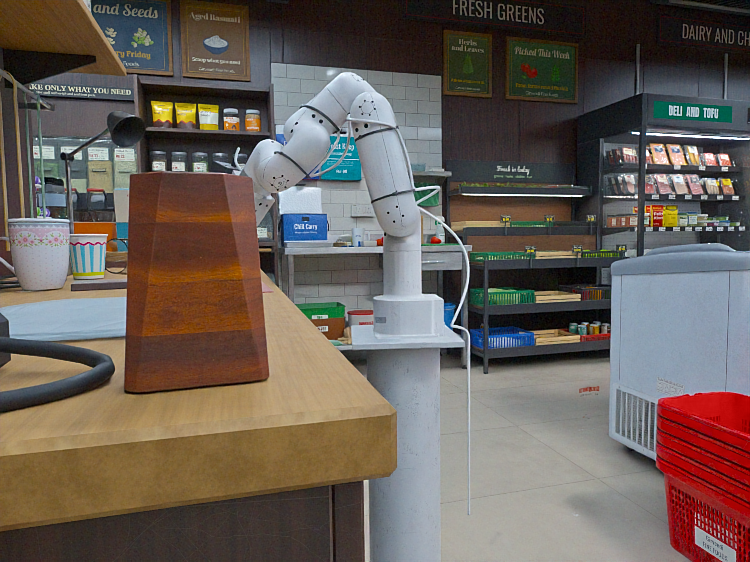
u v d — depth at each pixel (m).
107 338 0.414
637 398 2.084
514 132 4.280
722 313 1.716
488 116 4.209
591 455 2.216
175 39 3.546
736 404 1.605
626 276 2.132
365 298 4.026
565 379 3.409
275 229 3.455
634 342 2.101
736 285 1.665
